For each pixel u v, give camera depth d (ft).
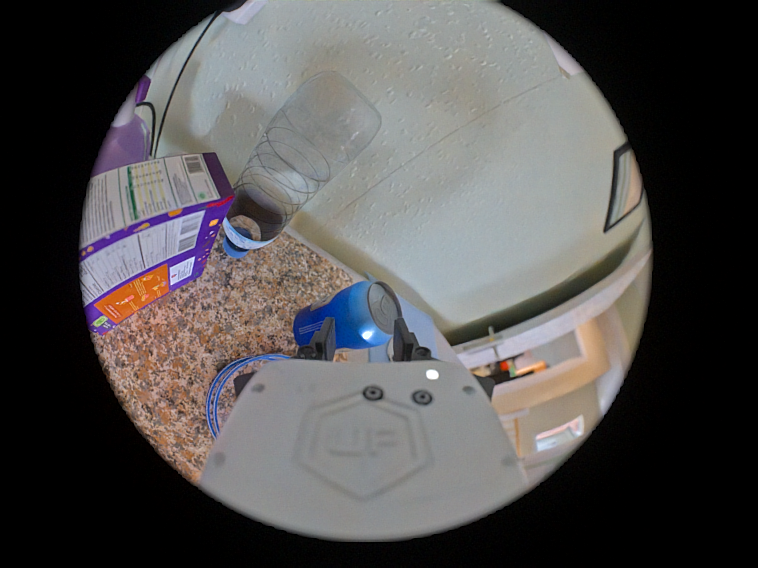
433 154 0.911
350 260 1.571
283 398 0.183
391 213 1.216
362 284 0.598
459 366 0.243
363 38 0.497
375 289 0.598
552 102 0.538
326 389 0.205
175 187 0.210
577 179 0.837
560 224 1.166
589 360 3.948
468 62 0.529
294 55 0.538
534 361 16.889
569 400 4.856
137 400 0.177
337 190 1.097
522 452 4.874
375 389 0.206
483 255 1.492
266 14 0.338
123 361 0.199
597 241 1.253
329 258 1.104
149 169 0.171
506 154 0.848
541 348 16.652
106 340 0.172
